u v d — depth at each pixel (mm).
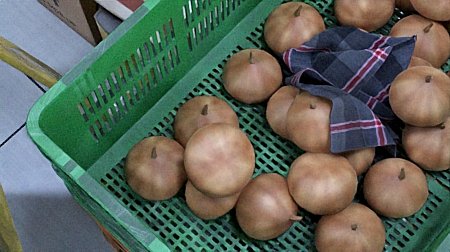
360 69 830
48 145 687
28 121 698
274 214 772
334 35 859
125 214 655
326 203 756
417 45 859
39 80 1019
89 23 1428
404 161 811
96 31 1468
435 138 806
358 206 790
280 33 882
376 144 808
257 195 774
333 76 841
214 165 731
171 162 814
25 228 1374
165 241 834
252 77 856
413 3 863
